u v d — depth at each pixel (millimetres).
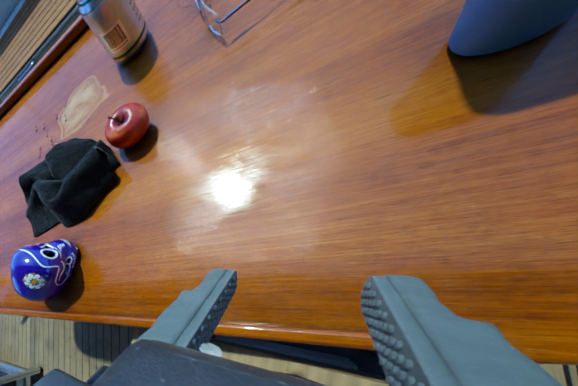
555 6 140
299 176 239
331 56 230
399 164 196
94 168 374
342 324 211
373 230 203
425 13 193
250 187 267
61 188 395
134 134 339
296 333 216
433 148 186
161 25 361
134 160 376
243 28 284
